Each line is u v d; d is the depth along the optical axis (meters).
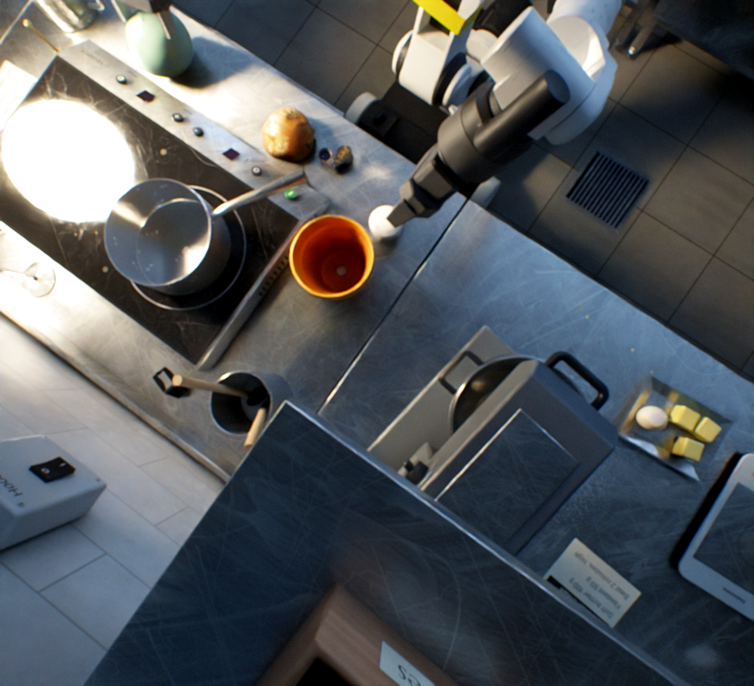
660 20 1.670
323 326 0.944
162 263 0.891
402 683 0.267
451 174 0.594
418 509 0.322
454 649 0.314
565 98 0.449
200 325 0.882
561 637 0.311
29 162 0.928
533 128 0.479
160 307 0.890
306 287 0.820
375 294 0.943
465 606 0.316
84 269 0.904
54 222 0.915
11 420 0.644
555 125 0.495
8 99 1.021
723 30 1.645
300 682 0.285
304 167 0.971
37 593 0.434
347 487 0.326
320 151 0.949
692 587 0.867
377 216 0.890
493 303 0.927
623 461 0.891
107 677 0.327
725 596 0.844
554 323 0.917
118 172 0.915
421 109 1.721
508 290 0.927
